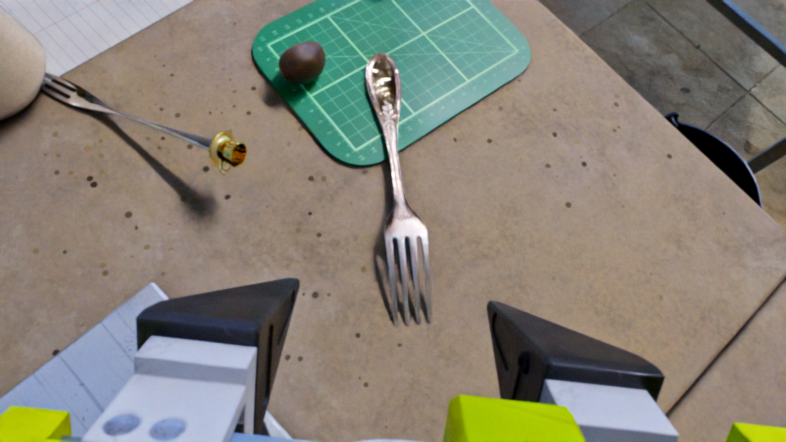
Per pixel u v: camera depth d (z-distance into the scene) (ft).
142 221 0.992
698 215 1.157
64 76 1.088
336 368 0.936
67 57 1.103
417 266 0.989
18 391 0.830
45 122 1.044
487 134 1.168
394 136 1.108
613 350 0.414
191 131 1.077
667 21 5.355
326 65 1.171
